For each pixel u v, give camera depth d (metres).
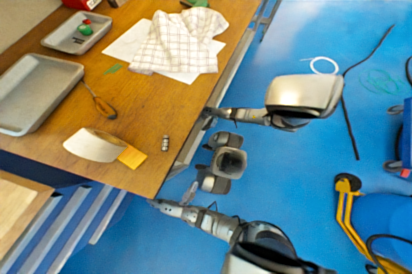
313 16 1.788
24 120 0.376
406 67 1.507
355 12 1.811
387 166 1.157
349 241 1.020
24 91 0.405
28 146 0.356
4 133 0.367
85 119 0.379
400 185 1.141
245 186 1.141
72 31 0.478
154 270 0.968
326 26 1.730
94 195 0.590
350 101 1.391
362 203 0.961
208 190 0.502
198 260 0.986
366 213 0.901
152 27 0.446
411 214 0.741
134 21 0.502
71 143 0.256
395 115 1.342
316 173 1.172
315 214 1.075
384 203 0.873
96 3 0.522
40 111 0.355
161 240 1.024
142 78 0.422
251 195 1.119
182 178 1.161
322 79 0.157
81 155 0.253
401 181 1.151
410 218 0.730
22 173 0.436
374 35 1.679
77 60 0.445
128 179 0.330
